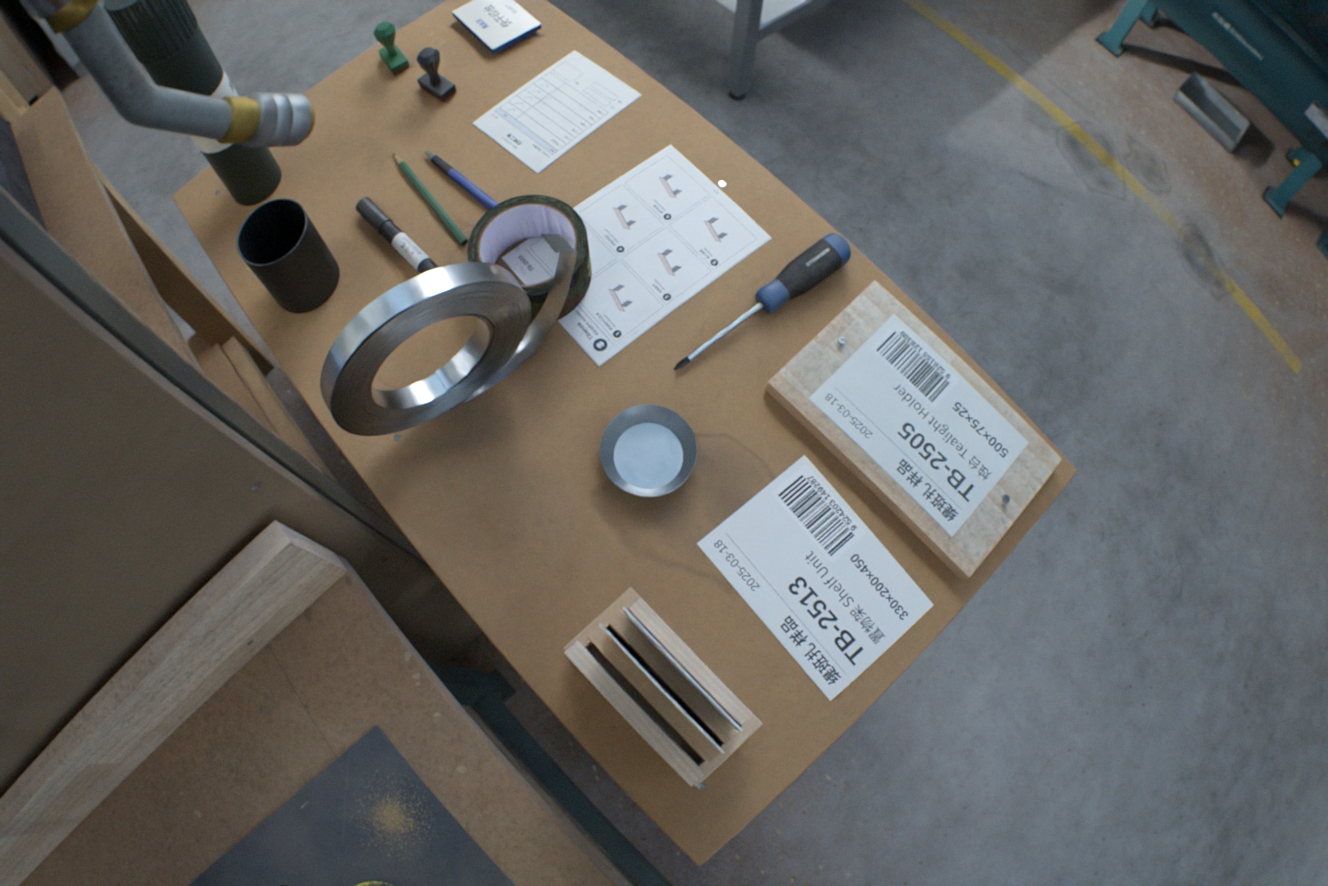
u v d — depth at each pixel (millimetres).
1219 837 1275
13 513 316
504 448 689
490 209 696
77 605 413
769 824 1312
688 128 793
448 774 589
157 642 495
